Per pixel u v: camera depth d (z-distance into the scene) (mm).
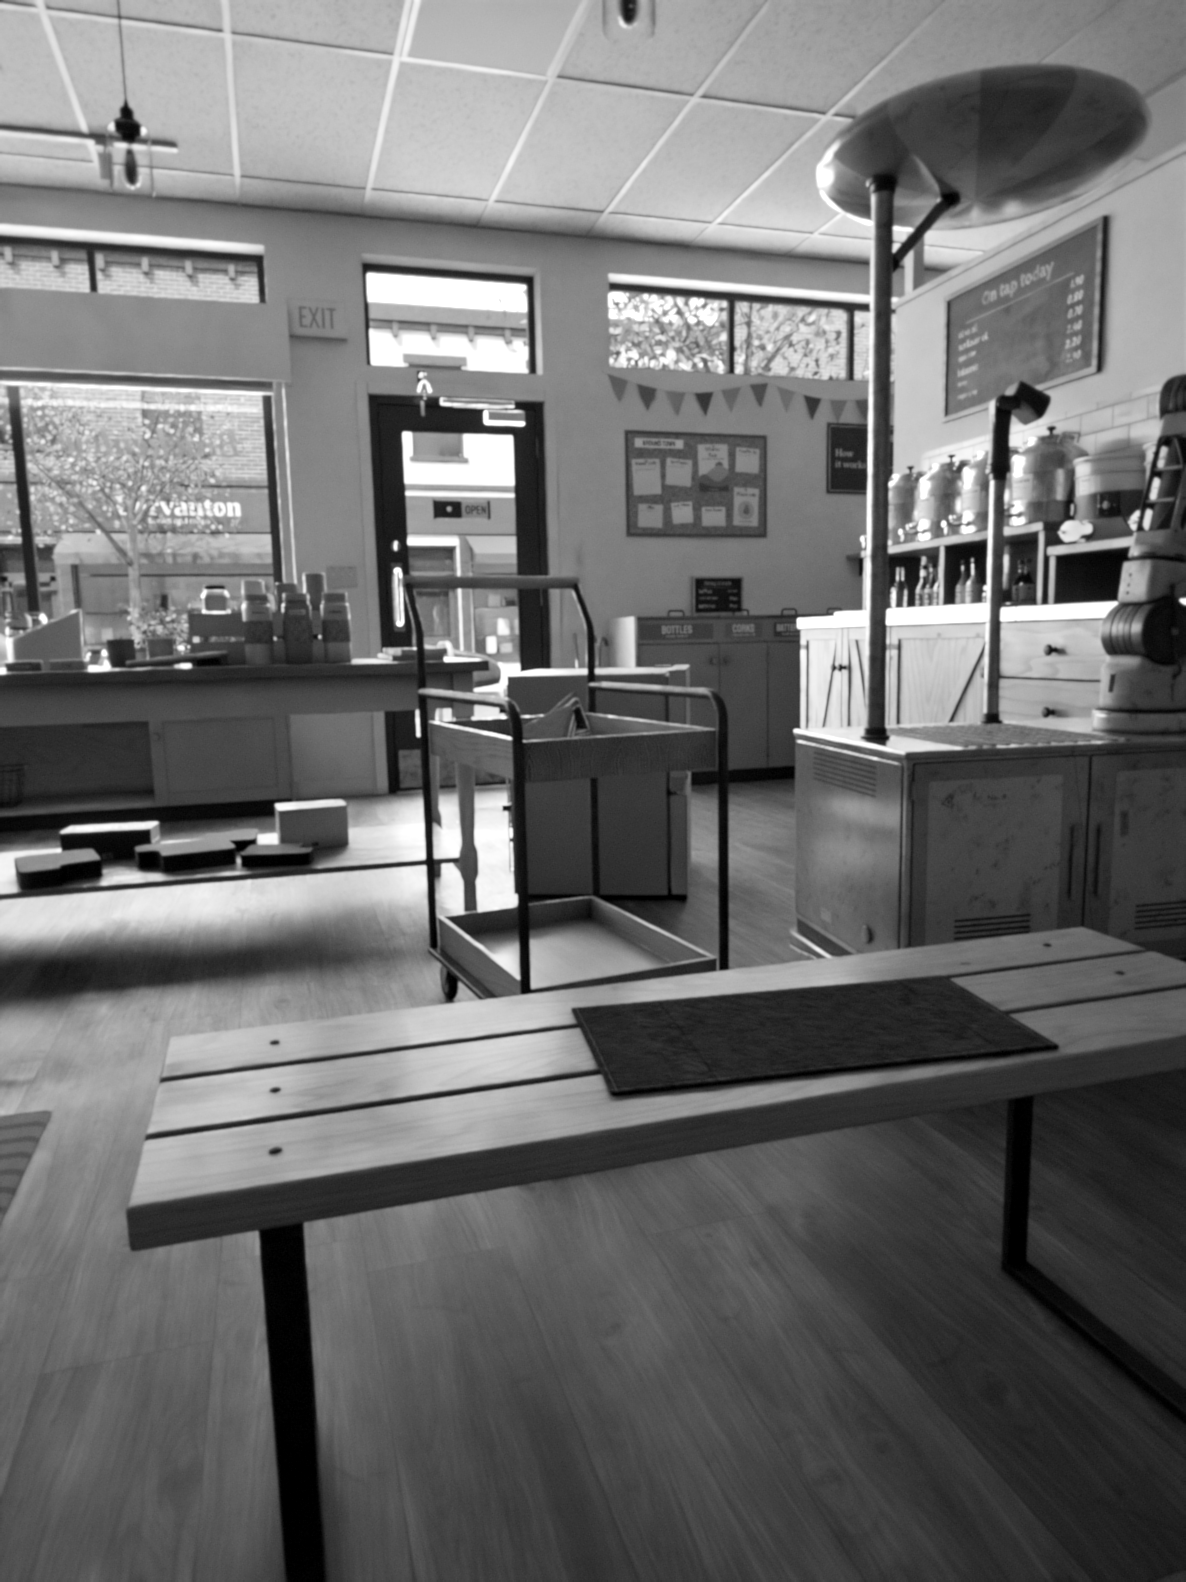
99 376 5196
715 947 2852
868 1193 1579
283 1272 771
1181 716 2076
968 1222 1495
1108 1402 1139
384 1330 1287
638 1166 1676
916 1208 1535
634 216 5552
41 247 5214
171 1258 1448
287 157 4804
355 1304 1339
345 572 5695
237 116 4419
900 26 3868
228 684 2848
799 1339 1254
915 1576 933
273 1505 1026
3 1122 1861
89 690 2749
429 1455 1086
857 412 6463
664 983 1172
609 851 3369
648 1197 1582
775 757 6083
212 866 3061
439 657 3042
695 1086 898
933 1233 1469
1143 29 3913
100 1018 2402
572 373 5919
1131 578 2124
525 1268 1409
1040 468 3521
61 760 5391
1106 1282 1349
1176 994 1100
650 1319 1297
